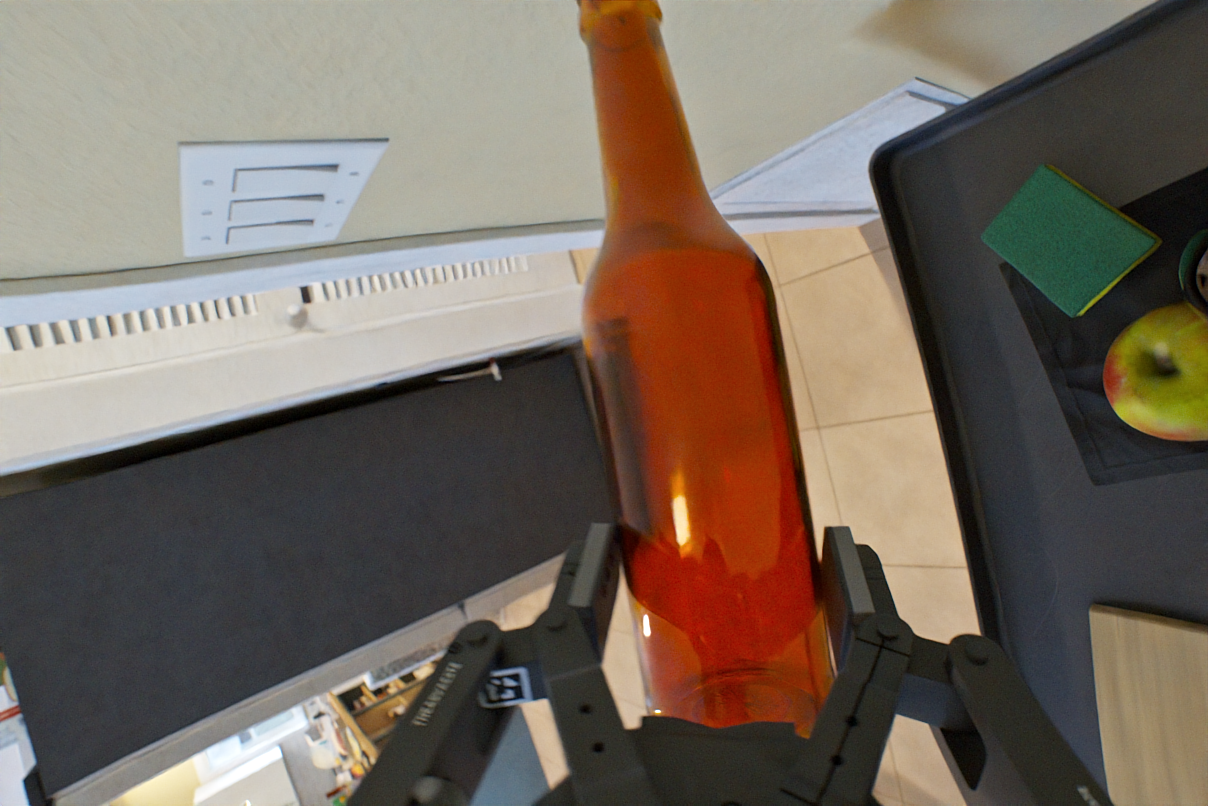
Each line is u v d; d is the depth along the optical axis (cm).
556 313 191.1
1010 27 46.4
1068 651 40.1
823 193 90.2
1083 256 32.3
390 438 176.0
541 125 43.2
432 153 42.2
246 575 146.3
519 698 13.8
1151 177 31.1
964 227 39.6
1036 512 40.0
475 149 43.9
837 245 134.7
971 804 10.8
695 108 47.8
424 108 35.7
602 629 15.5
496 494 194.3
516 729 355.8
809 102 52.7
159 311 133.9
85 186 31.3
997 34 47.1
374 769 10.5
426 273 178.5
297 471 158.3
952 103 62.0
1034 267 34.6
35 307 41.2
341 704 423.5
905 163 41.6
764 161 67.5
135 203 34.6
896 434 134.4
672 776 10.1
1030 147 35.1
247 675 142.3
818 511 156.7
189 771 520.1
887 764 155.8
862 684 10.8
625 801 9.0
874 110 57.5
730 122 53.0
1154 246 30.2
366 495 169.1
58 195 31.3
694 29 35.3
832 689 10.8
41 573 121.6
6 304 39.4
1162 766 36.5
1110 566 37.0
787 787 8.9
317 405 180.8
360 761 369.5
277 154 34.0
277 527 152.9
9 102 24.3
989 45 49.0
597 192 63.1
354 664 159.2
